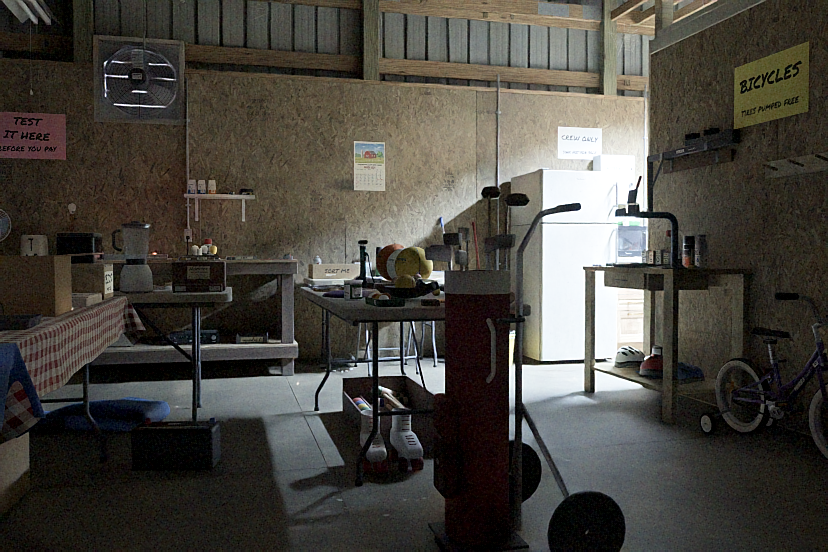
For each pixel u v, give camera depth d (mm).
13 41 5634
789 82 3772
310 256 6188
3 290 2278
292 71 6255
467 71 6606
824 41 3547
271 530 2432
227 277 6015
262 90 6040
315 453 3370
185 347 5281
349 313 2682
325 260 6223
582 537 2082
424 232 6444
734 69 4185
